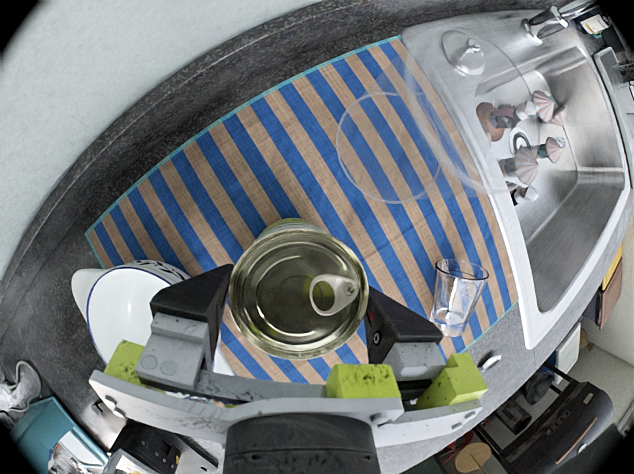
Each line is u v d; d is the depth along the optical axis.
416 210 0.252
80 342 0.227
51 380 0.224
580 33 0.255
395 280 0.259
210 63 0.157
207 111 0.216
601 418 0.520
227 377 0.083
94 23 0.065
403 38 0.223
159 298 0.092
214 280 0.123
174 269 0.193
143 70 0.132
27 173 0.108
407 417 0.080
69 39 0.060
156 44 0.117
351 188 0.241
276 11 0.155
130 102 0.154
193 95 0.182
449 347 0.283
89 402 0.238
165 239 0.226
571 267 0.336
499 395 0.321
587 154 0.425
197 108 0.207
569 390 0.856
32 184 0.122
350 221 0.246
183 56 0.148
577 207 0.430
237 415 0.068
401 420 0.079
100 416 0.233
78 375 0.231
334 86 0.226
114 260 0.221
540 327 0.308
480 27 0.231
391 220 0.250
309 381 0.265
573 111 0.401
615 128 0.296
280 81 0.221
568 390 0.862
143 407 0.066
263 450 0.056
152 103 0.155
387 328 0.116
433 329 0.113
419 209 0.252
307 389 0.087
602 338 1.131
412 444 0.308
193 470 0.262
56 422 0.191
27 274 0.181
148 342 0.080
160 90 0.155
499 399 0.323
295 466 0.050
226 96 0.217
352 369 0.084
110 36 0.083
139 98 0.158
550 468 0.536
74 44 0.066
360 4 0.164
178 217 0.225
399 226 0.252
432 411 0.083
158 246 0.226
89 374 0.233
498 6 0.230
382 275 0.257
